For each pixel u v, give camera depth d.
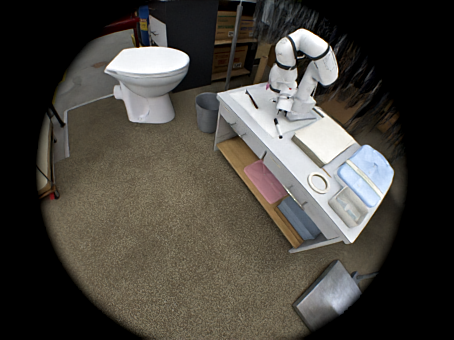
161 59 1.069
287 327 0.768
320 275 0.942
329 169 0.733
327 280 0.858
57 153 1.151
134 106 1.322
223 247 0.975
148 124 1.434
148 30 1.716
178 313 0.760
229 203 1.133
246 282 0.885
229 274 0.898
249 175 1.148
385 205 1.300
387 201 1.328
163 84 1.081
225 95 0.933
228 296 0.836
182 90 1.757
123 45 2.337
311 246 0.798
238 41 1.630
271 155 0.753
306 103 0.846
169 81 1.071
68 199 0.982
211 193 1.156
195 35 1.358
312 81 0.759
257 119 0.851
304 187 0.660
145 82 1.021
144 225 0.980
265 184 1.125
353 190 0.644
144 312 0.736
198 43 1.434
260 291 0.866
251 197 1.180
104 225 0.940
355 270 0.971
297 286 0.897
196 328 0.731
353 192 0.618
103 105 1.505
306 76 0.761
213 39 1.476
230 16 1.420
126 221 0.976
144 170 1.184
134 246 0.907
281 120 0.875
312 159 0.743
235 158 1.234
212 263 0.919
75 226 0.903
